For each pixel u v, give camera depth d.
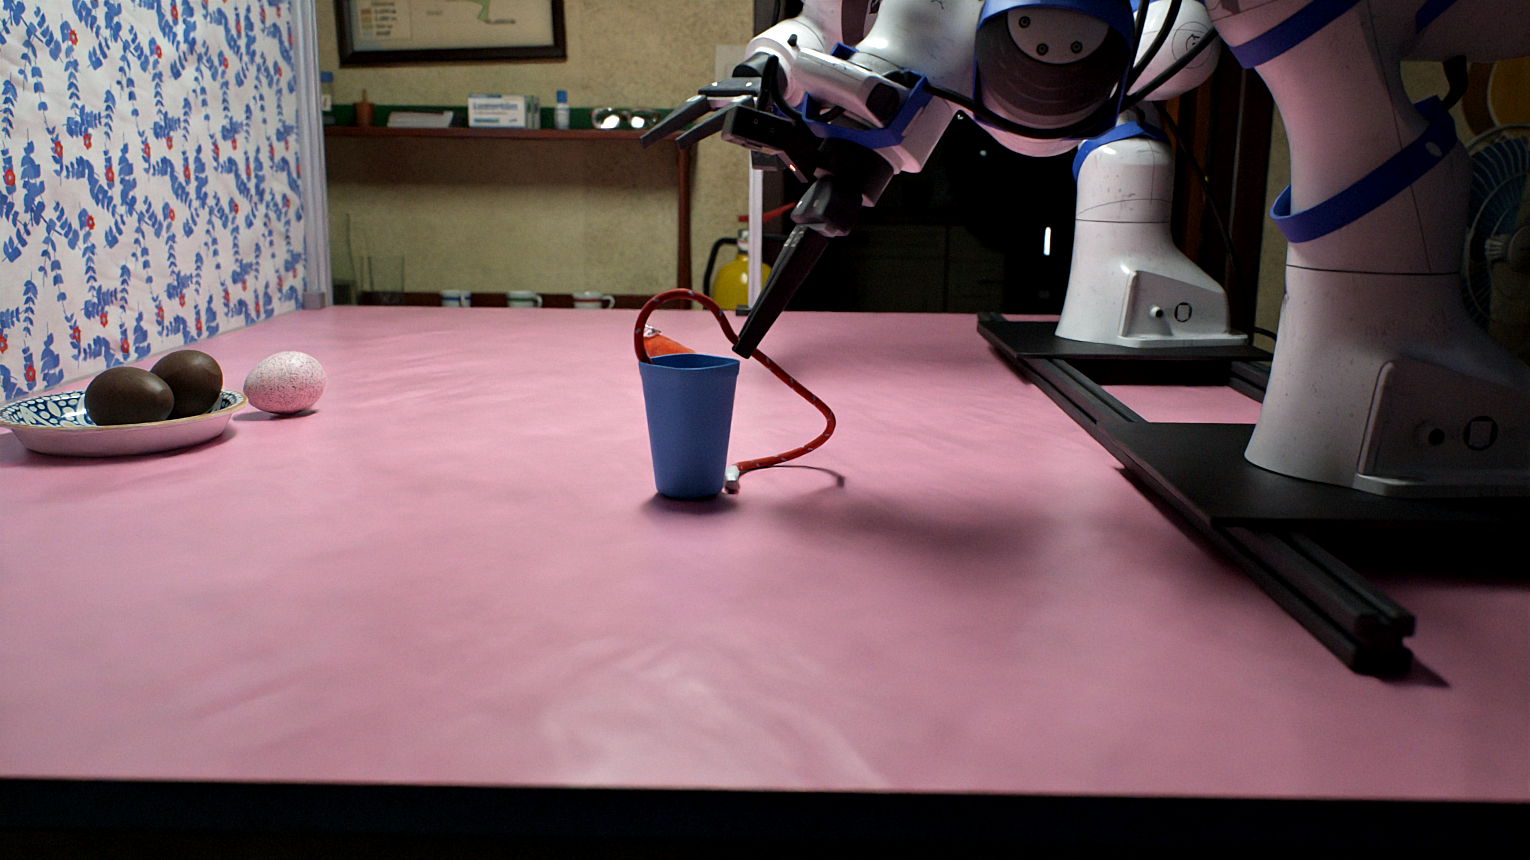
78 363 1.408
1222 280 2.662
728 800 0.523
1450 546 0.864
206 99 1.712
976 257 5.487
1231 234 2.618
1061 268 4.783
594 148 2.600
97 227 1.443
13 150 1.284
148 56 1.554
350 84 2.579
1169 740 0.570
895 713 0.594
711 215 2.626
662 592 0.754
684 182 2.459
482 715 0.586
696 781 0.527
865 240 5.446
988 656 0.663
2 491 0.956
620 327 1.902
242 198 1.831
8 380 1.281
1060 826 0.524
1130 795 0.522
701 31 2.553
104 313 1.461
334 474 1.018
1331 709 0.604
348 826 0.527
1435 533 0.894
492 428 1.195
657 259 2.645
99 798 0.526
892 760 0.547
